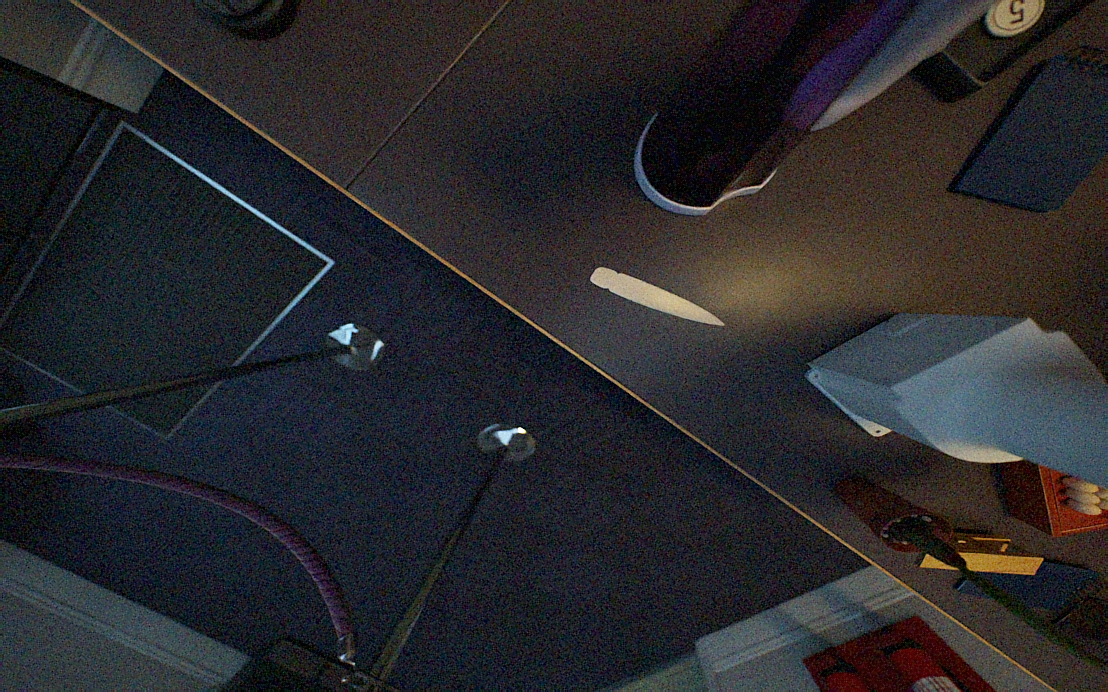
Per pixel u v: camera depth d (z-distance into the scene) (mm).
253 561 1650
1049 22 192
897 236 234
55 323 1293
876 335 243
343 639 522
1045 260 234
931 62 195
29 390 1405
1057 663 352
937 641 1135
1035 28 194
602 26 207
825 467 295
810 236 238
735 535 1423
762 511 1376
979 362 184
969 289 242
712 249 244
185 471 1494
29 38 816
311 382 1312
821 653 1301
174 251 1174
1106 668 350
